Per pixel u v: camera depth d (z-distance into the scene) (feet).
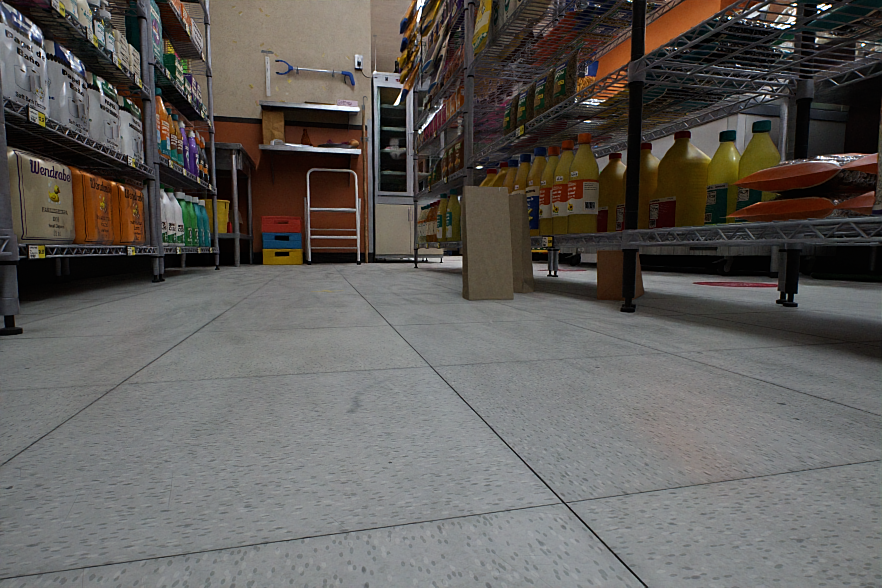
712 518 0.783
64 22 4.260
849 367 1.795
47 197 3.794
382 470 0.950
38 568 0.657
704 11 20.383
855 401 1.391
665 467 0.966
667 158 4.678
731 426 1.192
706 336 2.433
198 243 8.571
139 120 5.792
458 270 10.027
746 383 1.576
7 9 3.339
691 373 1.703
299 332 2.521
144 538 0.725
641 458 1.008
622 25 5.750
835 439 1.111
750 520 0.777
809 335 2.468
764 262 10.562
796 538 0.729
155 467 0.961
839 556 0.686
